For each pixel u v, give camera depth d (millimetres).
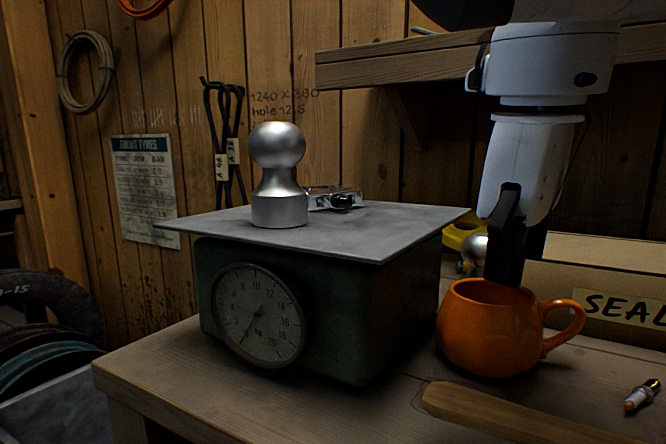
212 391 393
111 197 1545
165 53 1225
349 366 370
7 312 1946
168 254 1430
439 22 238
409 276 429
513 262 360
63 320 1540
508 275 360
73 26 1442
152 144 1337
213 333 465
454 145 835
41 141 1544
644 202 690
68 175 1639
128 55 1317
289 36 987
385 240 358
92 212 1640
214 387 400
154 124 1321
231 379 413
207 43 1129
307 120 1010
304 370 428
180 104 1238
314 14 939
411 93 753
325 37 937
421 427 342
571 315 501
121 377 420
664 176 667
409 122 768
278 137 388
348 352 367
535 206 325
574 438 246
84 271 1740
